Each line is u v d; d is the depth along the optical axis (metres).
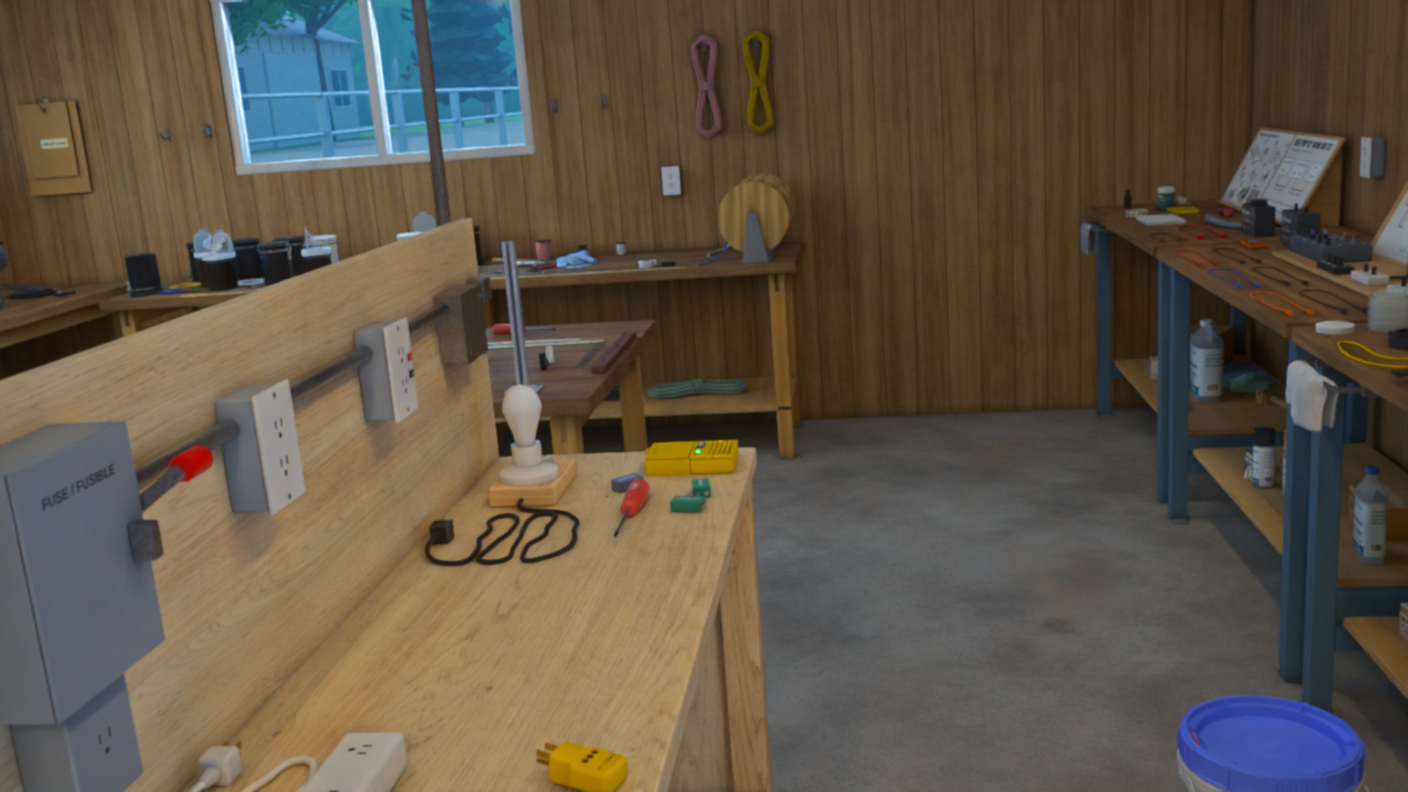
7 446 0.928
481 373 2.085
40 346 6.179
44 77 5.858
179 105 5.810
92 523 0.935
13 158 5.969
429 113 1.979
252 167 5.847
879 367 5.697
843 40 5.388
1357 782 2.220
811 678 3.277
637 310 5.772
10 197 6.017
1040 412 5.615
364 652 1.416
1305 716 2.400
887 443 5.319
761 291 5.682
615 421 5.909
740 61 5.460
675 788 2.227
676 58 5.490
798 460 5.175
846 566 4.012
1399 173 3.823
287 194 5.846
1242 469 3.892
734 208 5.046
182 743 1.159
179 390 1.179
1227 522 4.140
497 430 5.852
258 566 1.314
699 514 1.791
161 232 5.965
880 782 2.770
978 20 5.304
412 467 1.759
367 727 1.242
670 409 5.244
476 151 5.702
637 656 1.354
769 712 3.116
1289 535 2.986
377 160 5.768
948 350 5.642
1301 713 2.407
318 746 1.212
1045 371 5.611
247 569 1.291
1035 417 5.542
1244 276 3.453
